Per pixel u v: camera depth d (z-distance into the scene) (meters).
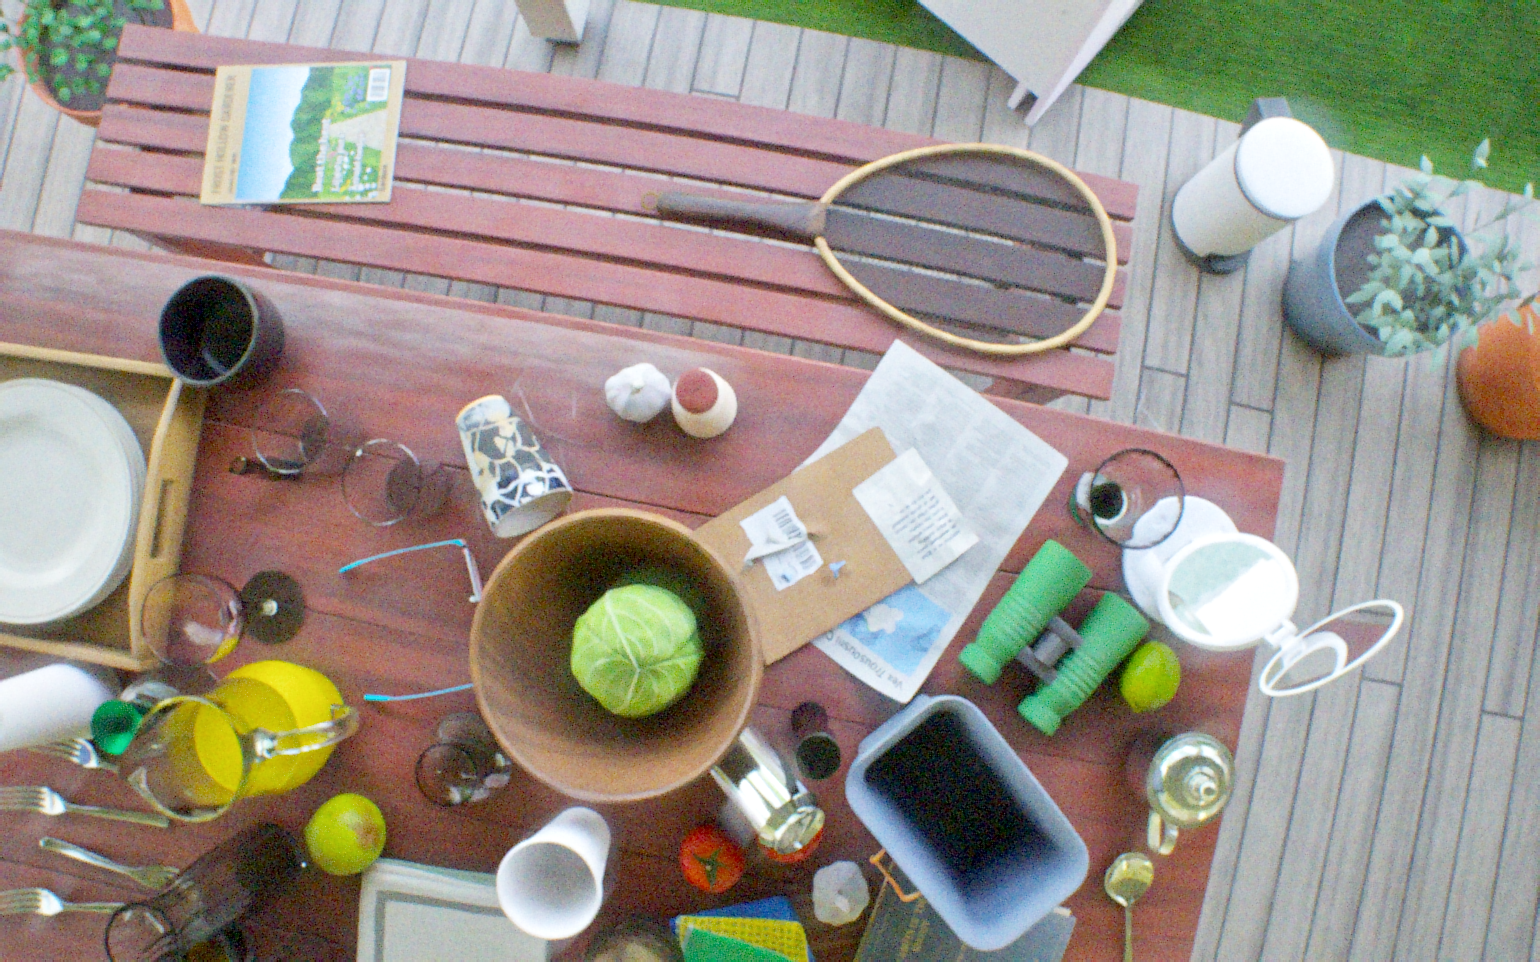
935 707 0.754
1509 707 1.611
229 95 1.211
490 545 0.900
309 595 0.900
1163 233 1.649
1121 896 0.878
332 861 0.818
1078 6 1.279
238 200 1.206
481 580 0.899
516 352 0.906
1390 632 0.639
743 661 0.812
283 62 1.217
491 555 0.899
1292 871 1.606
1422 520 1.626
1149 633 0.890
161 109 1.239
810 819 0.795
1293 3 1.666
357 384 0.906
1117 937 0.880
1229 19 1.666
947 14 1.541
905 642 0.892
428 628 0.897
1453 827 1.605
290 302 0.910
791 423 0.901
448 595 0.898
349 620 0.899
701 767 0.789
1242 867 1.607
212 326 0.889
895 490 0.892
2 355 0.899
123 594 0.893
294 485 0.904
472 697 0.895
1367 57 1.661
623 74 1.669
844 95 1.663
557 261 1.202
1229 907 1.605
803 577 0.891
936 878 0.766
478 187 1.208
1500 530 1.623
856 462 0.894
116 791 0.895
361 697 0.896
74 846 0.889
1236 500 0.894
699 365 0.904
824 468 0.894
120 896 0.891
